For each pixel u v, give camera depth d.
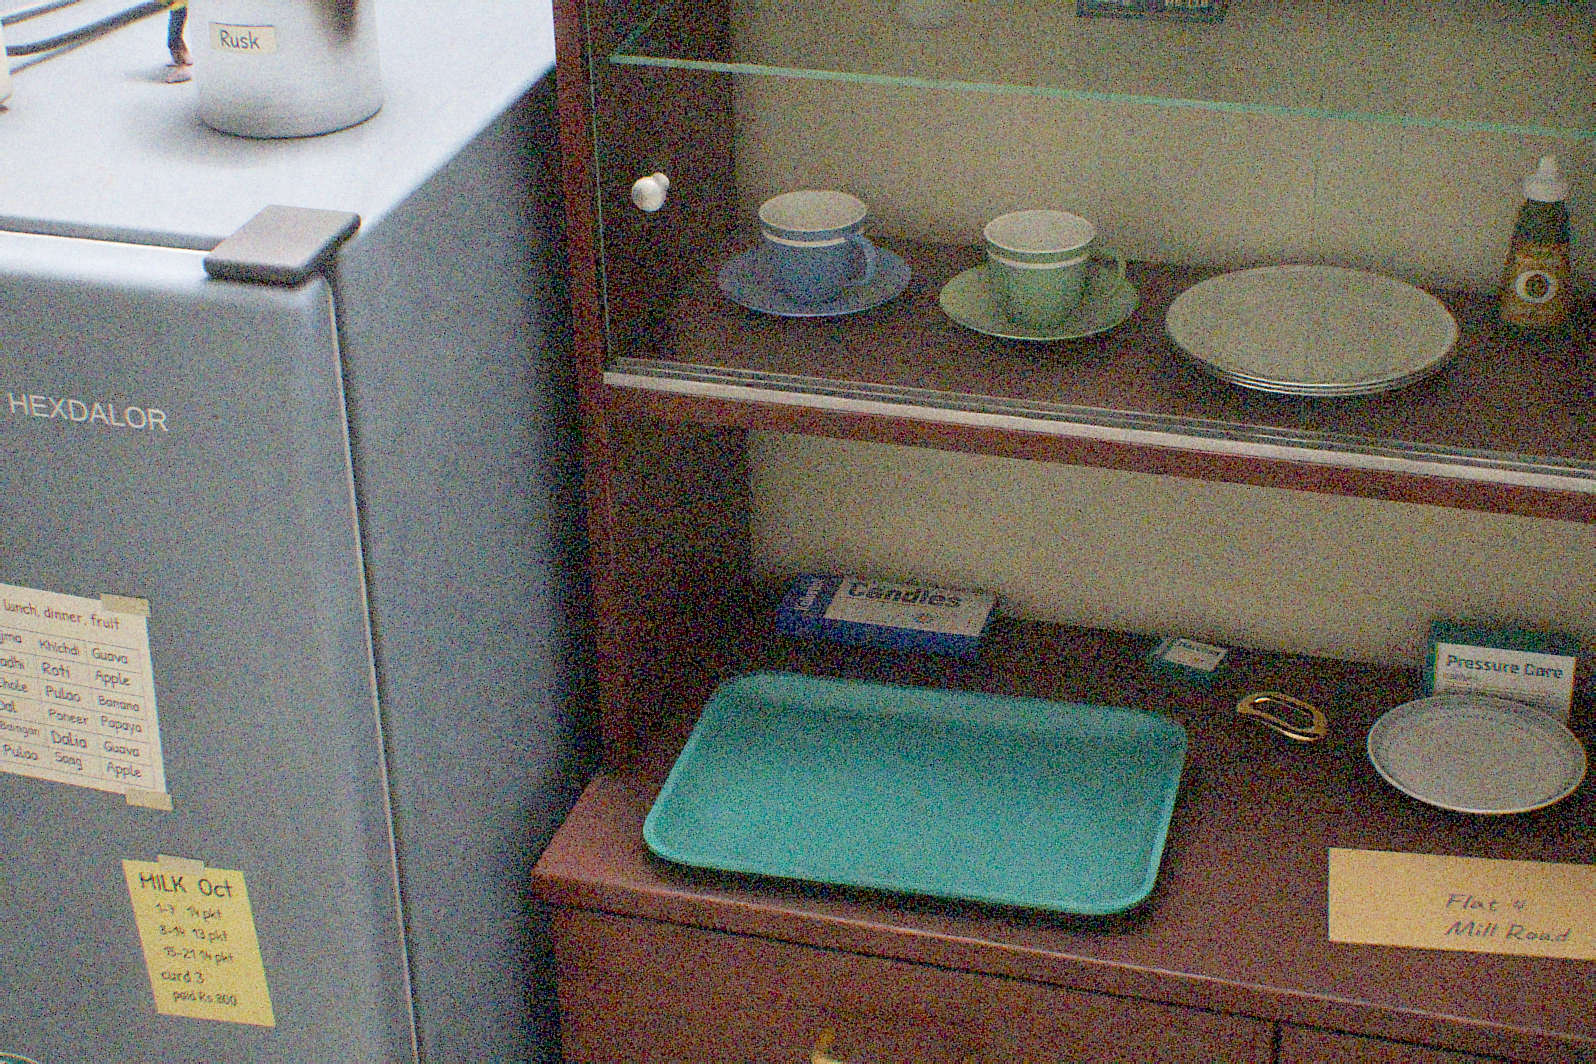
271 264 1.610
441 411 1.820
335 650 1.717
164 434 1.673
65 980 1.905
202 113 1.839
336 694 1.730
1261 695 2.120
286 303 1.611
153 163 1.782
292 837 1.788
